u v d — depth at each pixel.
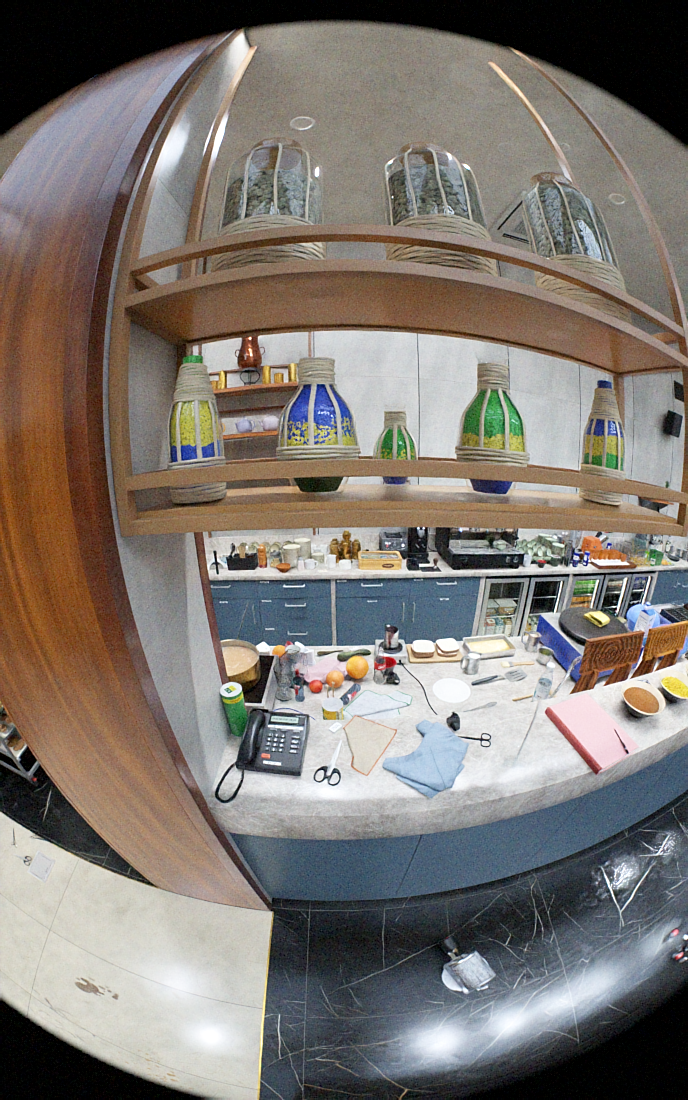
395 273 0.357
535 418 2.826
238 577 2.722
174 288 0.354
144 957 0.619
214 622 0.929
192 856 0.803
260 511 0.495
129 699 0.536
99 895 0.882
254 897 0.957
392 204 0.378
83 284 0.289
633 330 0.348
